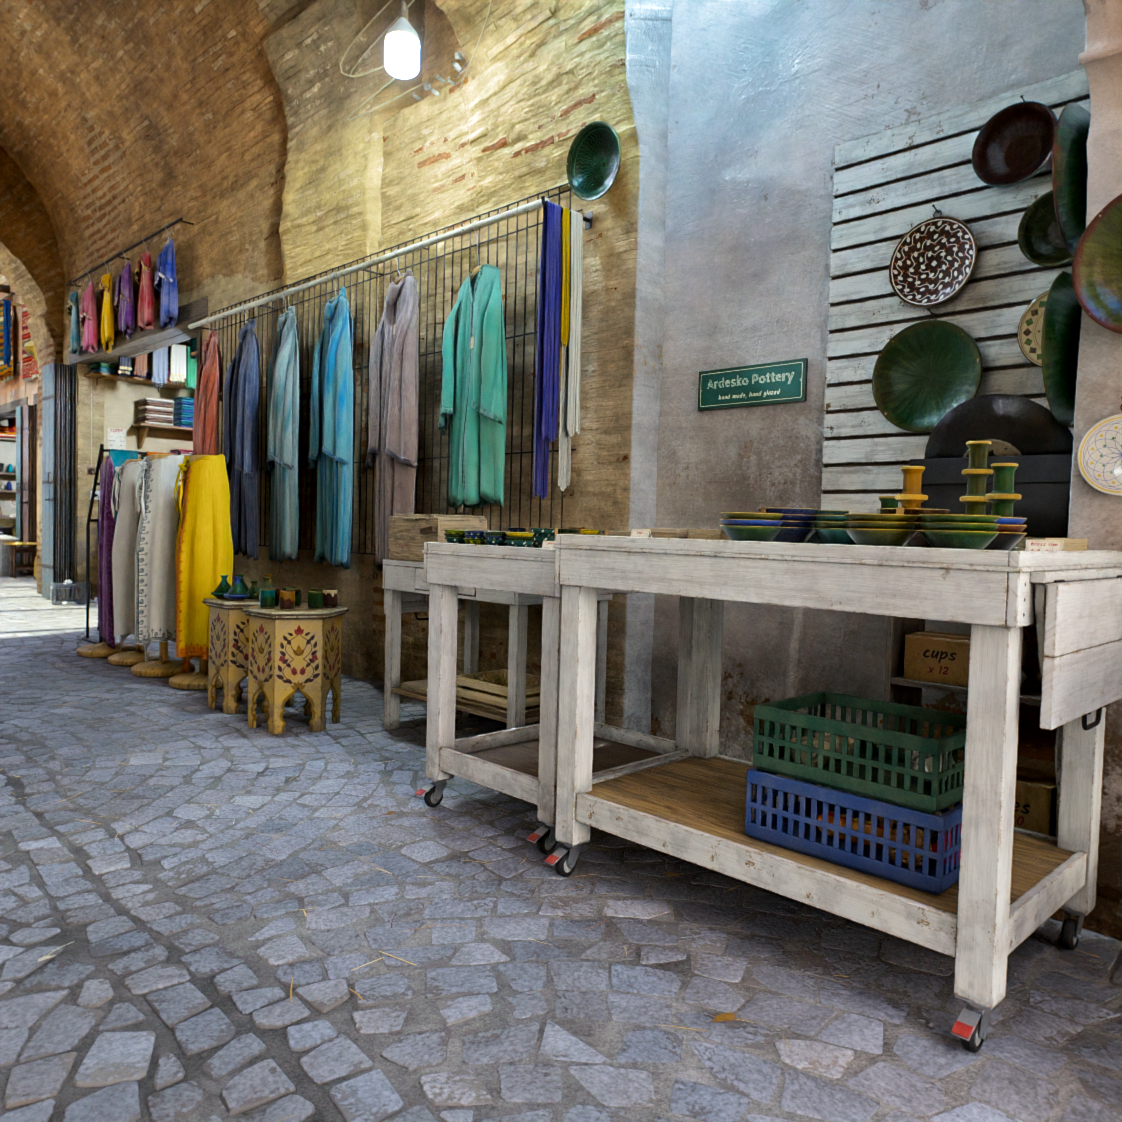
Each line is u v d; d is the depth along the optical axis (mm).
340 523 4539
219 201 6309
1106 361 1951
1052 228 2475
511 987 1681
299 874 2182
